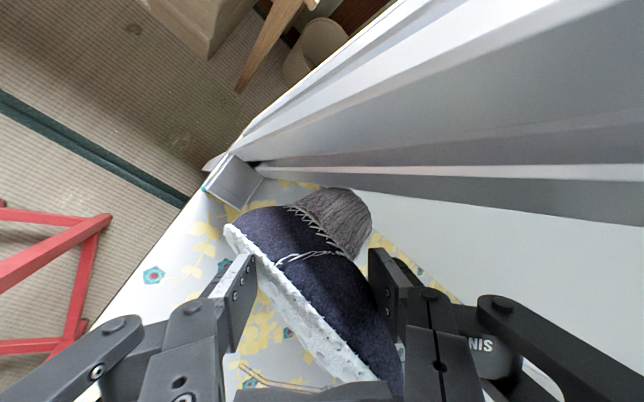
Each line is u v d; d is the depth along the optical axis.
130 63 0.848
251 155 0.169
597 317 0.171
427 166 0.058
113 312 0.212
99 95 0.819
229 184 0.211
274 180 0.267
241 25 1.000
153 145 0.906
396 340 0.083
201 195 0.234
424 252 0.296
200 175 0.992
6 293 0.771
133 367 0.062
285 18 0.494
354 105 0.051
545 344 0.053
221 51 0.976
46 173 0.782
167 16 0.804
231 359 0.268
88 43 0.792
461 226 0.169
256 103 1.064
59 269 0.823
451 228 0.183
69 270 0.836
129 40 0.839
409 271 0.097
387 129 0.051
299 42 0.876
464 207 0.144
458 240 0.196
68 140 0.797
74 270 0.842
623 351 0.200
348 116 0.056
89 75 0.802
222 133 1.013
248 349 0.276
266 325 0.283
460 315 0.070
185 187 0.972
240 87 0.945
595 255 0.113
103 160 0.844
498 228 0.142
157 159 0.917
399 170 0.066
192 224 0.234
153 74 0.882
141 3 0.825
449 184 0.056
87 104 0.808
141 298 0.221
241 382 0.276
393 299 0.080
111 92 0.833
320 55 1.090
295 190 0.280
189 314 0.068
